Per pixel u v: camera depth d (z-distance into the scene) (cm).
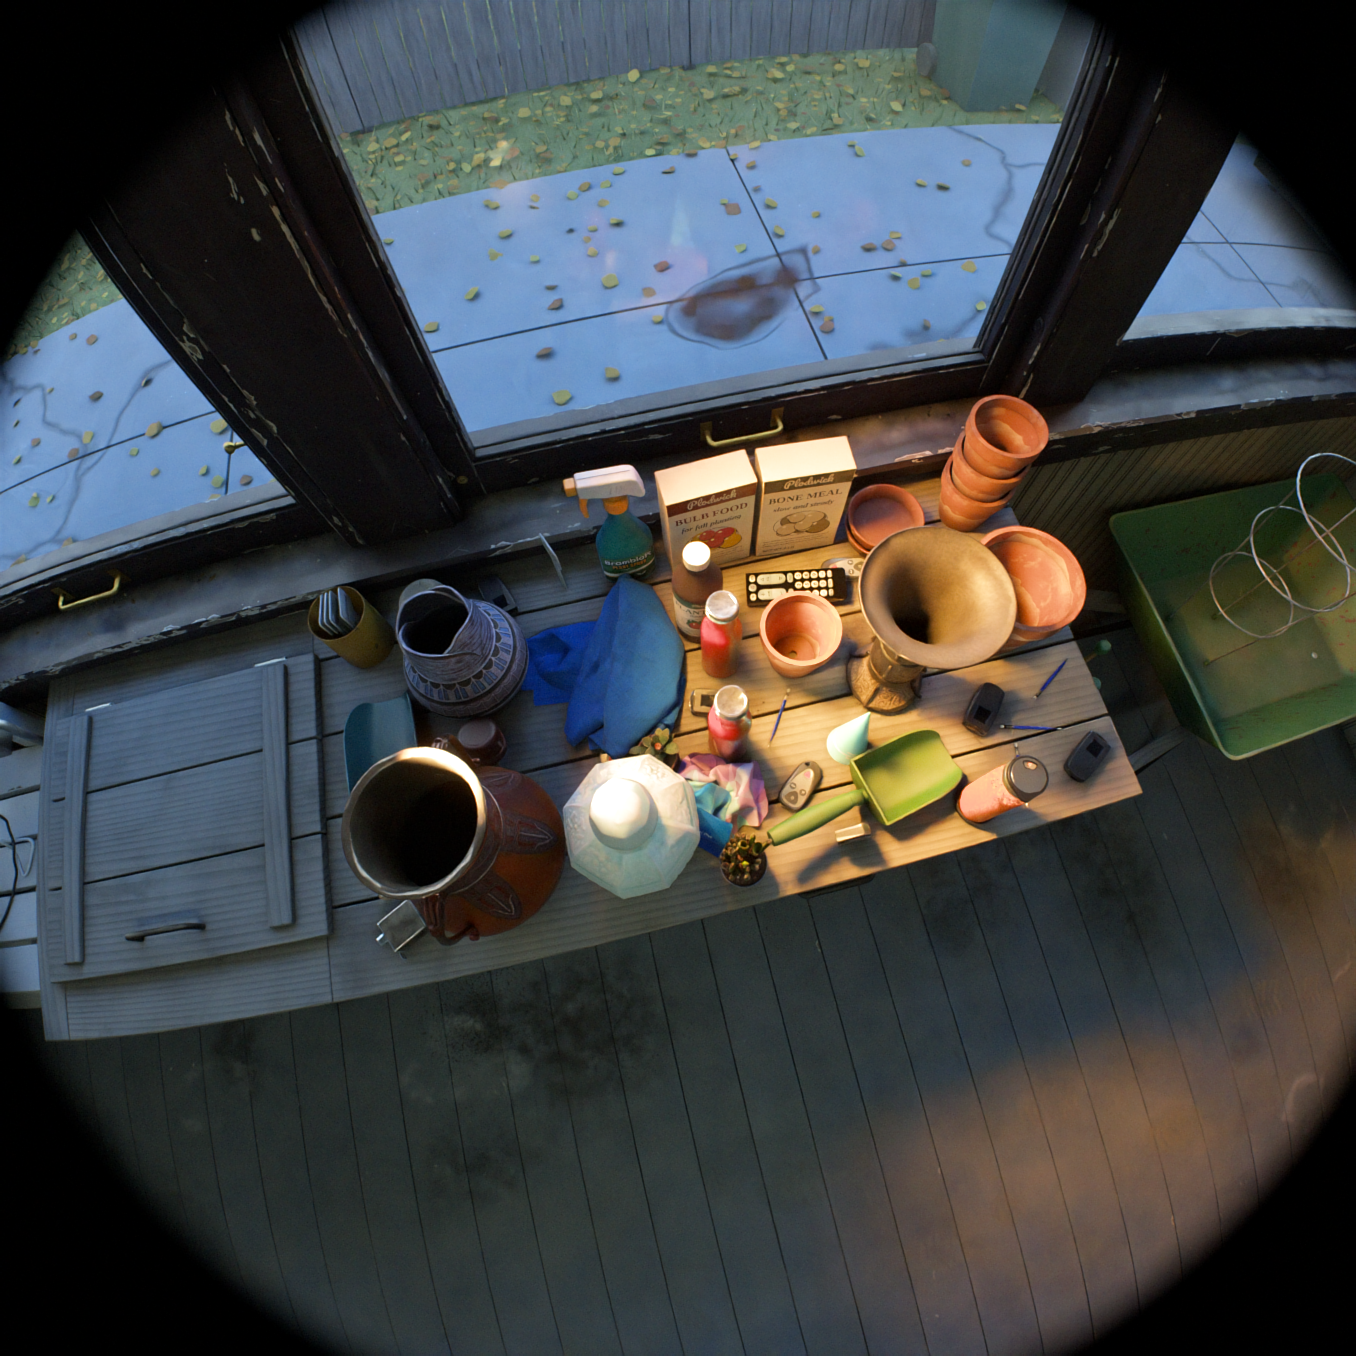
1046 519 142.1
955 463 91.8
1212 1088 145.3
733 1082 150.7
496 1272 135.7
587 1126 147.6
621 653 92.7
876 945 161.4
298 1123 147.1
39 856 86.4
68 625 93.7
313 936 81.1
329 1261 135.2
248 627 99.4
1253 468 141.4
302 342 64.2
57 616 94.4
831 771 89.8
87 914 81.7
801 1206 140.5
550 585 100.9
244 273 55.6
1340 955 154.6
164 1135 144.3
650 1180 143.2
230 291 56.7
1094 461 124.0
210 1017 79.0
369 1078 151.2
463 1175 143.5
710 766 89.9
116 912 81.9
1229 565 152.0
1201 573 151.5
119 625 93.4
